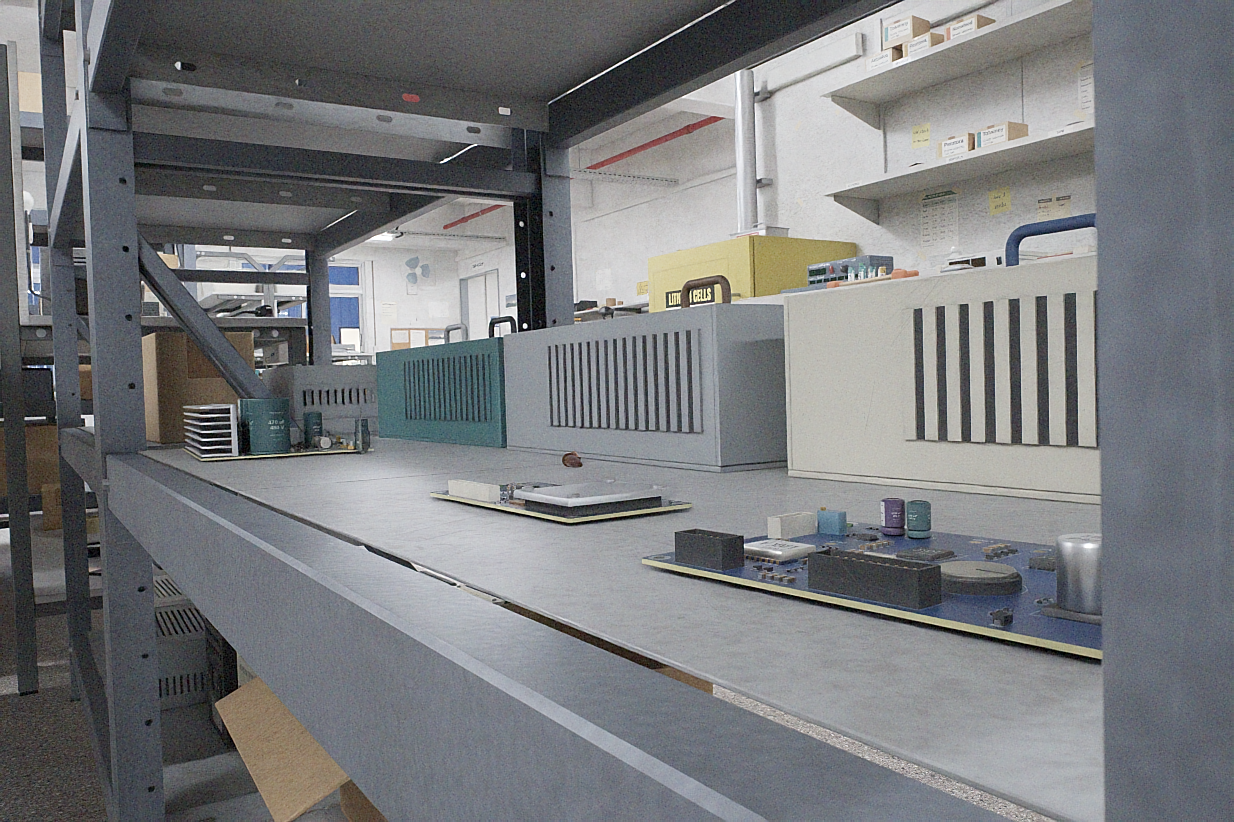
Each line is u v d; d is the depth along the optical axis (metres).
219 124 1.353
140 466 0.823
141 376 1.038
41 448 3.743
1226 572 0.072
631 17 1.006
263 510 0.484
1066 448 0.406
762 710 1.865
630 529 0.371
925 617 0.210
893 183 3.064
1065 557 0.203
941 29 3.124
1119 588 0.079
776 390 0.604
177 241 2.148
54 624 2.762
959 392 0.447
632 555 0.315
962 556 0.276
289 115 1.214
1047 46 2.793
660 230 8.929
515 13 0.985
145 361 1.236
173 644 1.525
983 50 2.813
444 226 12.462
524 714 0.183
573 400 0.741
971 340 0.440
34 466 3.731
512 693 0.188
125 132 1.027
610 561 0.305
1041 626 0.198
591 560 0.308
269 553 0.365
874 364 0.492
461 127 1.342
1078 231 2.724
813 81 3.625
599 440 0.710
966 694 0.168
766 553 0.278
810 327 0.529
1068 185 2.744
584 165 9.870
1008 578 0.229
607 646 1.158
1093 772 0.134
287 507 0.477
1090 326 0.392
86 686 1.670
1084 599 0.200
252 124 1.359
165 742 1.382
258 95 1.193
